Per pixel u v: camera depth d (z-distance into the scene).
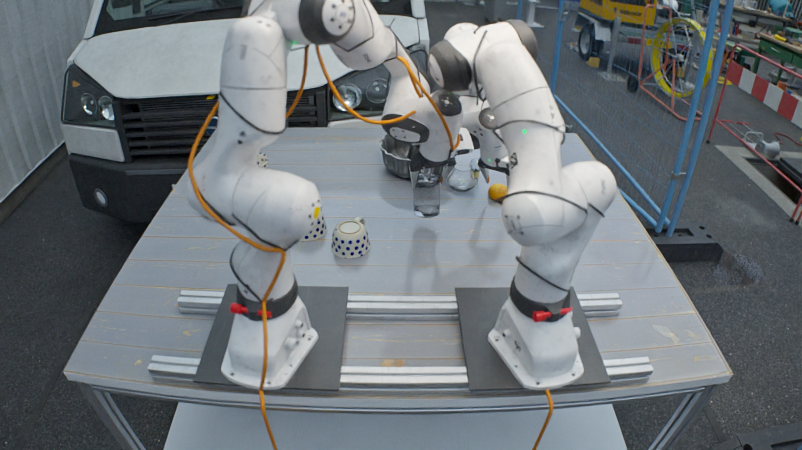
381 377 0.926
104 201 2.324
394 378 0.924
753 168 3.693
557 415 1.540
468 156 1.801
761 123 4.710
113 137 2.102
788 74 6.937
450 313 1.108
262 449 1.418
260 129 0.729
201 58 2.110
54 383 1.781
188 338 1.037
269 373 0.889
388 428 1.507
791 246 2.724
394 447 1.448
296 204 0.753
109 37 2.288
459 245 1.350
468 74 0.874
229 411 1.529
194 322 1.079
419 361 1.011
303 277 1.226
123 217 2.338
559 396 0.939
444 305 1.096
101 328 1.038
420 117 1.044
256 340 0.883
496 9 7.239
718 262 2.591
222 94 0.719
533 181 0.765
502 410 0.976
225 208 0.781
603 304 1.097
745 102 5.316
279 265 0.810
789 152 4.074
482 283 1.220
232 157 0.761
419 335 1.073
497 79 0.800
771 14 8.177
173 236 1.355
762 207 3.140
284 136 1.924
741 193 3.305
